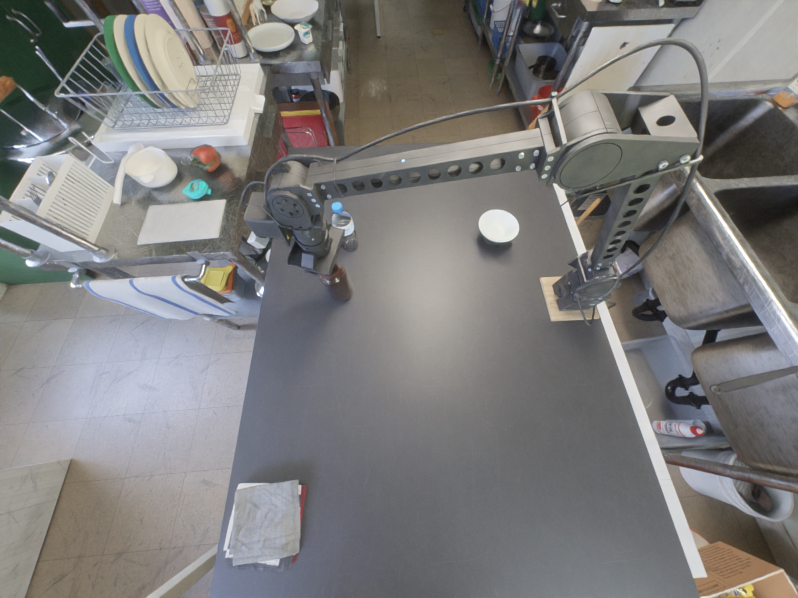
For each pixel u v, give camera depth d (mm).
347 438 607
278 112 1106
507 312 727
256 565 517
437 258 794
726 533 1206
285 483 549
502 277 770
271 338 698
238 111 986
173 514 1229
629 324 1594
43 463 1208
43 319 1599
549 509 556
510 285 760
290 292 750
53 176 699
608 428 616
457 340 696
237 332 1569
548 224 844
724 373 804
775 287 656
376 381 656
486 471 582
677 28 1413
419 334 703
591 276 569
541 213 861
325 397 641
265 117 1046
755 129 1039
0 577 1052
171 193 842
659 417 1394
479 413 628
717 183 830
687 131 267
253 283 1418
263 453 595
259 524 531
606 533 540
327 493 566
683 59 1395
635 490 569
